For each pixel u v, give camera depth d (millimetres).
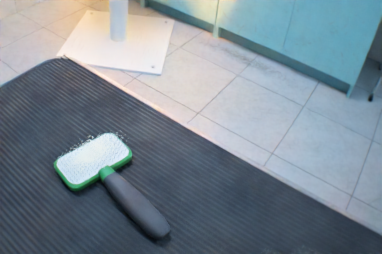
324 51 1780
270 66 2037
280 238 384
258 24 1987
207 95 1819
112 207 421
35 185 442
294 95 1830
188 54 2111
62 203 423
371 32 1558
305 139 1574
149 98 1791
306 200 426
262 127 1639
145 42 2178
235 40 2217
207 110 1730
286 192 440
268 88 1874
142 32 2270
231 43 2223
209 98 1801
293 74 1980
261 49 2117
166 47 2140
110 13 2085
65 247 373
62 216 407
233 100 1792
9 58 2032
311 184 1366
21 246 369
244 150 1525
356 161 1455
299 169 1433
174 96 1808
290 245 376
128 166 475
